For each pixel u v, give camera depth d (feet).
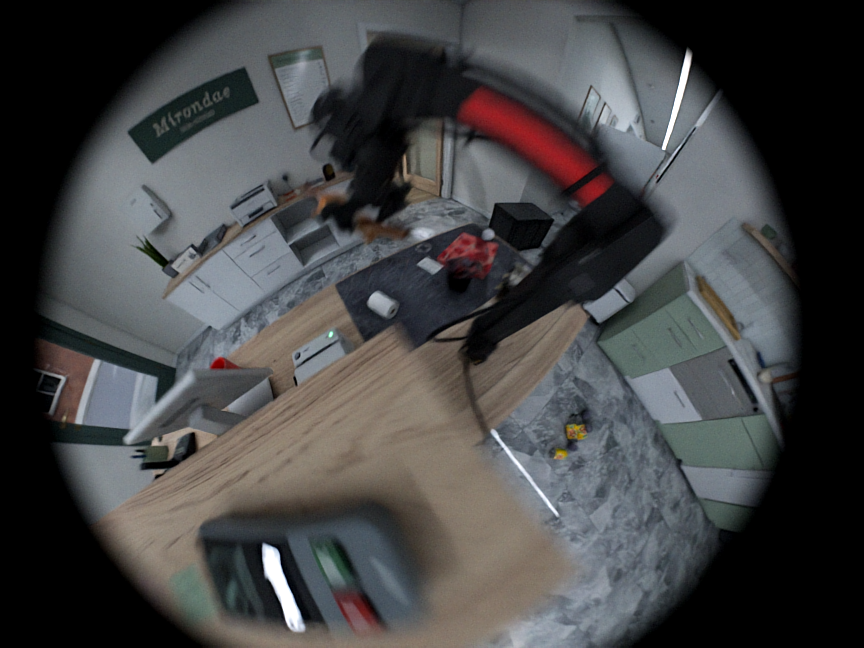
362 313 1.809
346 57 1.714
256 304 5.121
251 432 0.326
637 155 2.737
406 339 1.650
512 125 0.235
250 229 3.285
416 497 0.273
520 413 3.325
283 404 0.367
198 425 0.699
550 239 6.222
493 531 0.222
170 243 2.378
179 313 3.664
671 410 1.956
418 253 2.212
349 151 0.443
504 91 0.178
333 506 0.258
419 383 0.389
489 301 1.818
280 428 0.338
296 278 5.590
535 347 1.547
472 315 0.720
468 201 7.245
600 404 3.128
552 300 0.589
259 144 2.493
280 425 0.341
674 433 1.854
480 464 0.298
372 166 0.486
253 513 0.222
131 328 2.268
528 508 0.239
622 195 0.210
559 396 3.389
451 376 1.474
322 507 0.255
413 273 2.041
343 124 0.352
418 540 0.224
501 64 2.013
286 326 1.790
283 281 5.125
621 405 2.997
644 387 2.645
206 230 3.034
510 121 0.229
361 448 0.324
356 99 0.290
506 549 0.196
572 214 7.737
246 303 4.633
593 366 3.618
